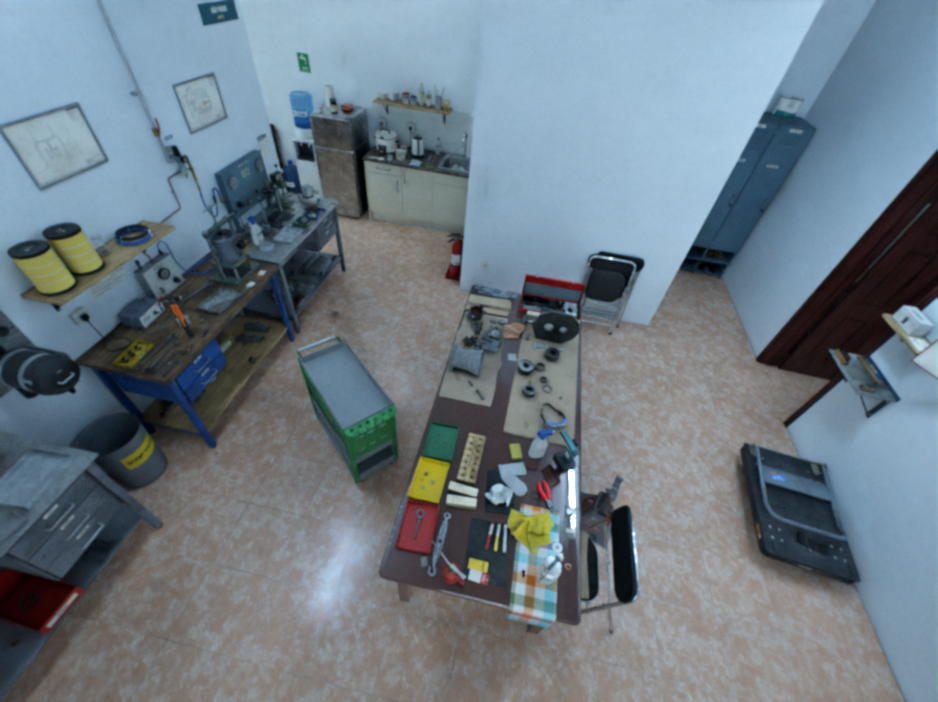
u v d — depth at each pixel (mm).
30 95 2025
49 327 2318
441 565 1971
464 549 2032
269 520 2752
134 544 2575
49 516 1934
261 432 3210
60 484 1948
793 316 3921
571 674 2317
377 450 2827
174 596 2403
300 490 2915
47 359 2064
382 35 4606
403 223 5669
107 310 2634
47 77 2079
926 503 2470
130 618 2311
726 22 2739
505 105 3333
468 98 4882
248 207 3648
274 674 2198
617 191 3637
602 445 3418
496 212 3994
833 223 3673
